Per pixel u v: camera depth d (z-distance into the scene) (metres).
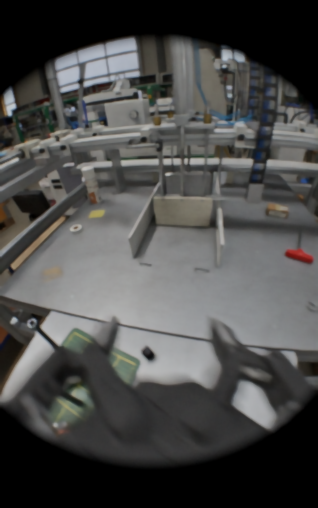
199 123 0.602
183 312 0.524
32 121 7.496
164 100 2.339
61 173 1.983
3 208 2.467
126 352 0.455
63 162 0.957
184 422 0.057
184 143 0.649
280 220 0.820
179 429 0.059
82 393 0.386
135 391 0.078
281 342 0.428
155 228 0.859
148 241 0.789
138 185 1.282
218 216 0.744
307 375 0.916
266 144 0.583
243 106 2.072
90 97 2.233
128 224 0.907
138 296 0.580
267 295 0.535
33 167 1.001
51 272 0.697
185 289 0.583
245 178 1.225
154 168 1.167
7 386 0.396
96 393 0.070
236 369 0.081
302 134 0.576
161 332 0.493
